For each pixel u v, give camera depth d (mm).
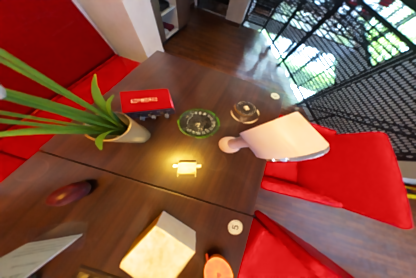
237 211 232
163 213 203
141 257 154
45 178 204
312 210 1245
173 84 323
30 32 437
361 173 335
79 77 635
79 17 530
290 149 93
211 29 2218
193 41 2003
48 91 553
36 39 456
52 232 181
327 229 1197
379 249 1200
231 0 2030
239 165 265
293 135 91
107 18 625
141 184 222
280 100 362
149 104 240
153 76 323
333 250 1133
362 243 1197
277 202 1222
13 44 418
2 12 376
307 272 363
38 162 211
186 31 2078
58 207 192
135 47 770
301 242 343
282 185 306
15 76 453
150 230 168
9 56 61
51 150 221
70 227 186
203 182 240
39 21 443
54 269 167
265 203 1200
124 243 188
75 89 618
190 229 205
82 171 216
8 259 142
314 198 298
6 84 444
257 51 2176
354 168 352
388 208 272
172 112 274
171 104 248
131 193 215
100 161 226
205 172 248
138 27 649
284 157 98
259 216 442
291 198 1259
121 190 214
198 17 2304
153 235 164
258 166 271
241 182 252
